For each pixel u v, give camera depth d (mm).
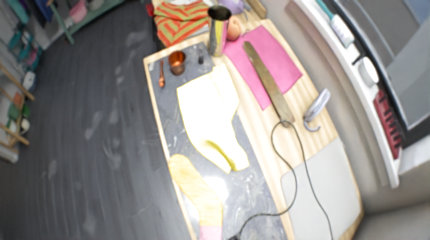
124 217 1037
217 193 408
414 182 168
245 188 423
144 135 1283
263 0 715
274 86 534
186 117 482
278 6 636
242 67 568
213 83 522
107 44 1652
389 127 298
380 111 297
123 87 1435
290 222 391
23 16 787
